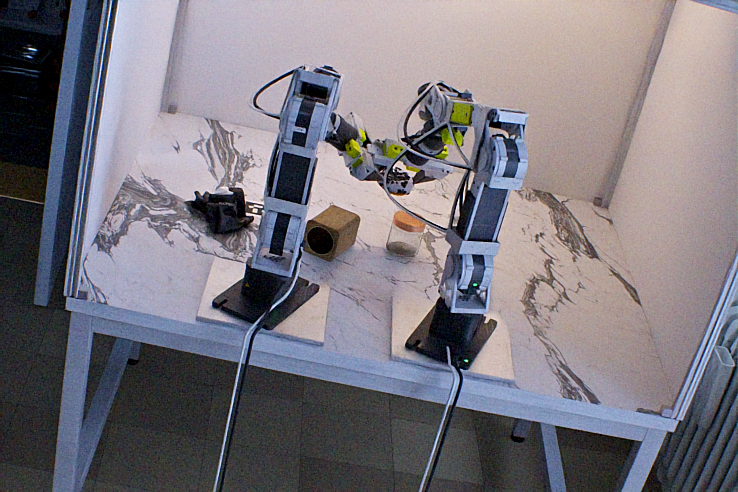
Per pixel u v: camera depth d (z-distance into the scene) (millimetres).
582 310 2624
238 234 2575
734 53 2413
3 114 4666
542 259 2804
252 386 3433
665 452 3176
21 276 3657
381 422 3421
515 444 3471
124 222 2507
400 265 2617
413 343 2303
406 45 2995
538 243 2877
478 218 2262
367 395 3525
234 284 2346
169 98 3049
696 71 2645
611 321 2610
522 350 2413
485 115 2195
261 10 2959
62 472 2411
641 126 3006
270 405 3372
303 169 2210
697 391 3071
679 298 2465
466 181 2282
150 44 2601
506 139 2201
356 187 2922
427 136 2364
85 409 3157
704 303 2313
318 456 3216
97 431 2735
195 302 2294
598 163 3130
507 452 3427
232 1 2949
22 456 2926
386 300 2468
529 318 2538
